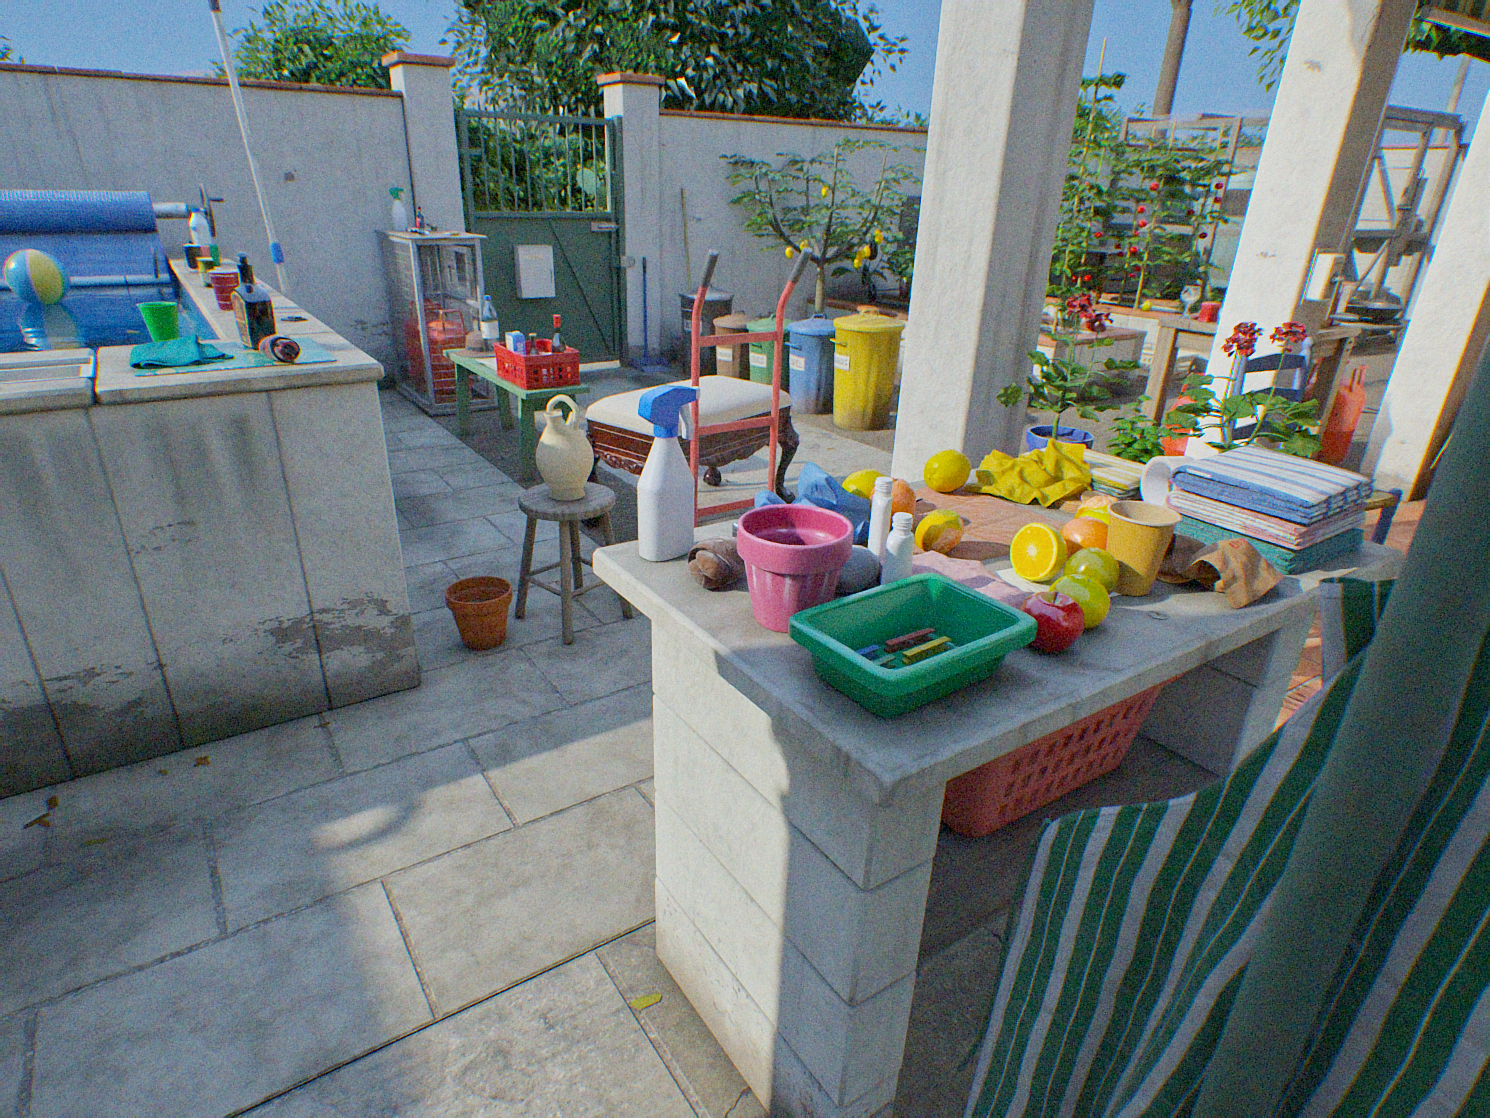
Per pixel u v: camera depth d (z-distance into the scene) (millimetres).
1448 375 3887
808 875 1079
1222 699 1467
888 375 5005
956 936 1173
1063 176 2079
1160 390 4306
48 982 1522
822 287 6609
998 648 905
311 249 5353
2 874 1754
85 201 4327
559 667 2548
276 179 5124
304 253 5341
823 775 1001
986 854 1310
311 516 2109
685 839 1379
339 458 2095
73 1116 1307
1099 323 1965
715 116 6446
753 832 1178
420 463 4365
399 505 3793
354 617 2260
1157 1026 779
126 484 1874
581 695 2410
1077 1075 879
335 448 2082
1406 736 506
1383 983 601
